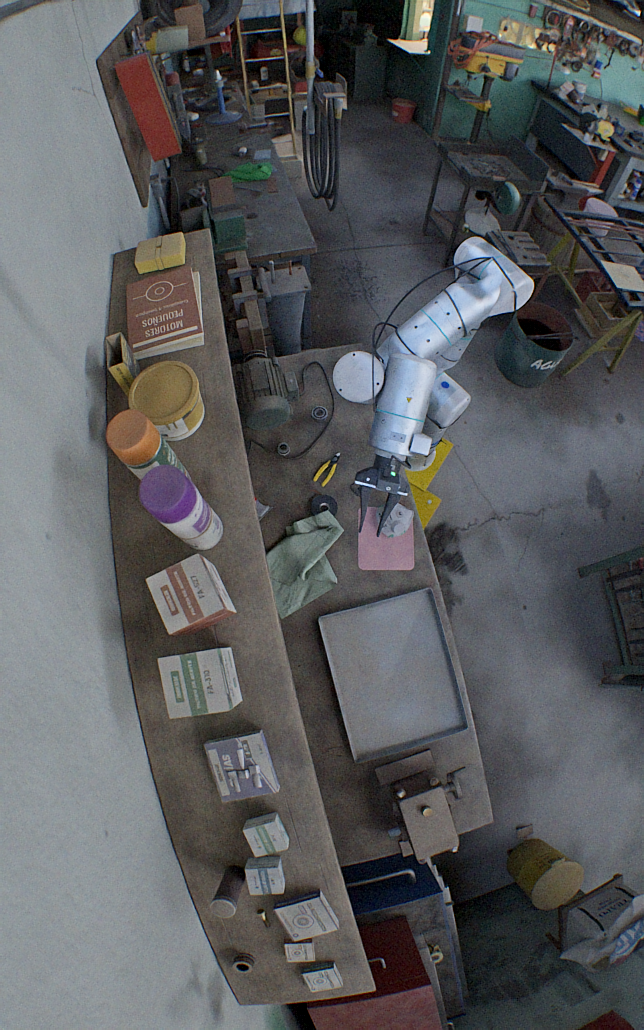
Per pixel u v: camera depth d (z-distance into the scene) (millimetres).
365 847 988
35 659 378
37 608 410
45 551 457
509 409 2409
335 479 1350
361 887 989
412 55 3025
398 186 3165
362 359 796
